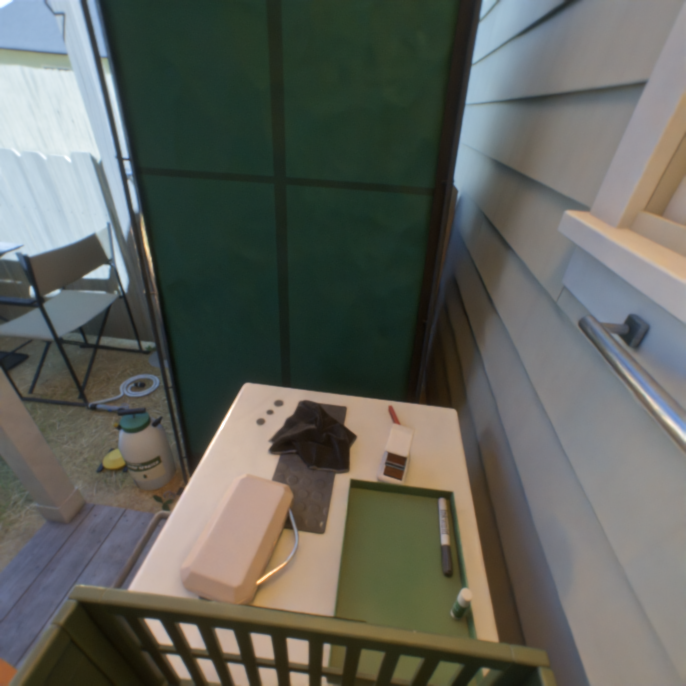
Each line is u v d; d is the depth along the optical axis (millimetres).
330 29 760
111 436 1898
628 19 582
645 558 415
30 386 2190
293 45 782
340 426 807
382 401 935
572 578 542
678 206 477
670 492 398
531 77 963
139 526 1499
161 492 1644
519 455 766
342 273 1036
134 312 2457
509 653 287
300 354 1200
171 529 631
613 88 602
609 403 511
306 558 601
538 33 975
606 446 502
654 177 481
